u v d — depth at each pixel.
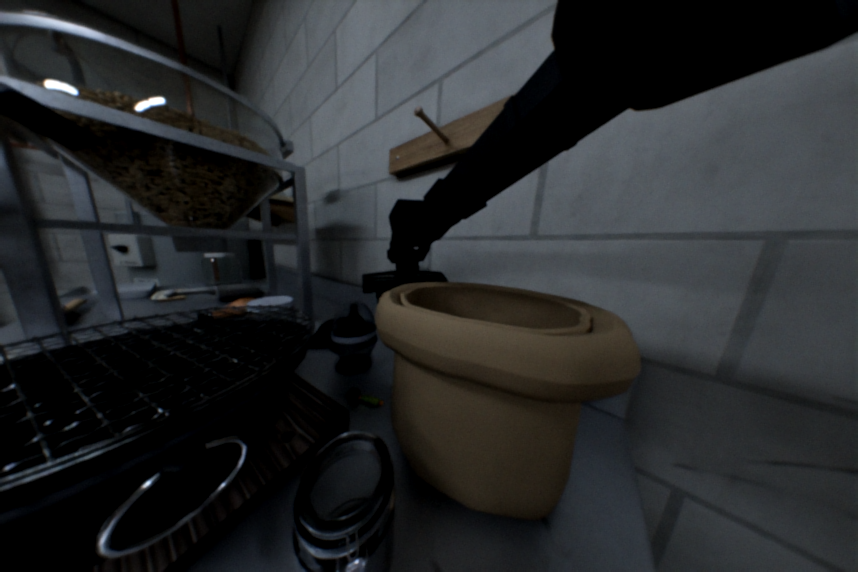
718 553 0.223
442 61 0.371
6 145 0.237
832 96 0.159
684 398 0.227
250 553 0.132
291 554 0.132
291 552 0.133
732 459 0.210
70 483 0.154
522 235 0.316
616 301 0.254
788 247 0.178
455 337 0.117
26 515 0.080
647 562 0.133
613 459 0.199
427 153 0.388
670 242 0.221
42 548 0.104
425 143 0.388
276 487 0.166
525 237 0.314
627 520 0.154
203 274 0.884
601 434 0.226
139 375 0.227
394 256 0.300
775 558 0.200
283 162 0.428
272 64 0.911
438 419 0.147
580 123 0.092
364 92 0.523
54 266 1.057
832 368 0.171
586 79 0.070
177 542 0.127
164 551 0.123
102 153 0.323
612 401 0.251
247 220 1.612
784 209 0.177
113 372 0.141
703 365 0.215
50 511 0.091
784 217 0.177
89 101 0.283
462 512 0.156
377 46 0.474
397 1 0.422
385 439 0.213
